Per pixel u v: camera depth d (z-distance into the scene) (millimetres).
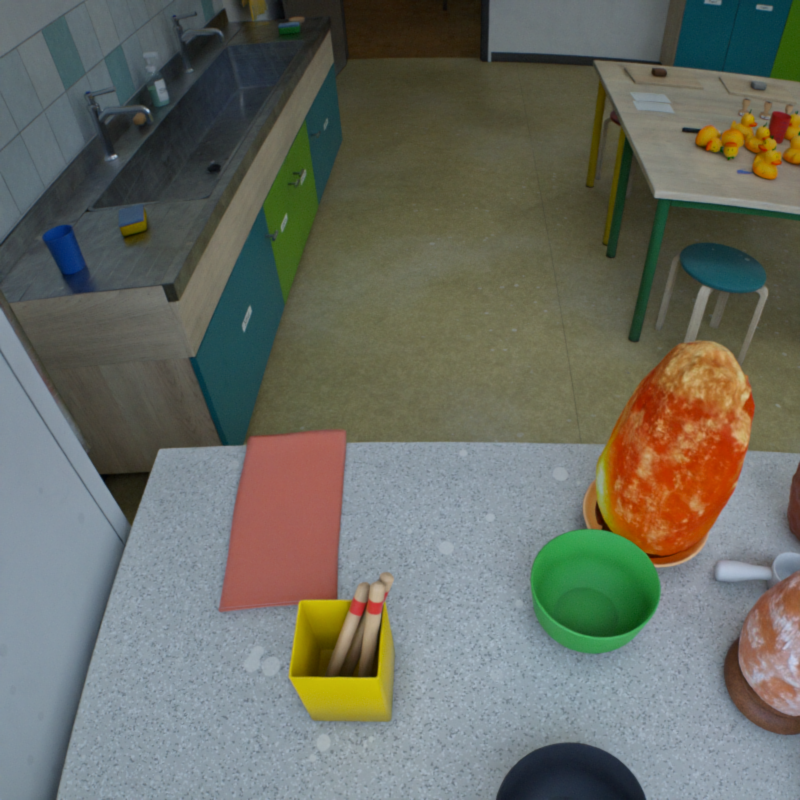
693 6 3432
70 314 1344
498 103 3597
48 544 622
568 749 570
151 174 1817
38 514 602
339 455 816
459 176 3001
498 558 747
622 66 2446
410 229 2704
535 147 3221
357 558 745
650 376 587
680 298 2465
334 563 734
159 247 1390
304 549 739
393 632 697
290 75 2045
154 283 1306
